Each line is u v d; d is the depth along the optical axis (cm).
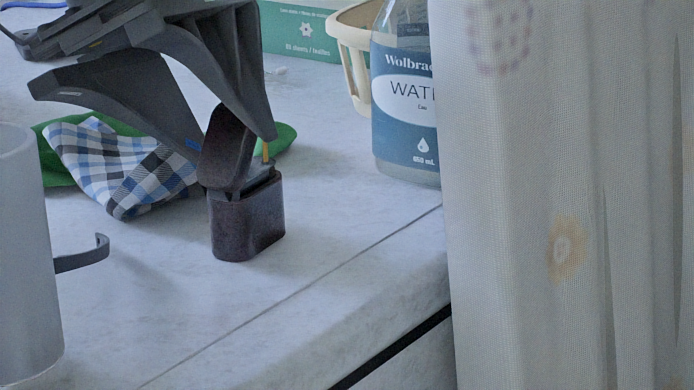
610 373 81.4
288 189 87.6
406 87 84.4
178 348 68.7
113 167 88.9
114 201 83.5
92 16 69.2
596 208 75.7
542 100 70.0
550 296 73.6
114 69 74.5
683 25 82.7
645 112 78.6
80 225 83.8
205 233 81.7
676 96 83.6
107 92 73.2
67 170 91.2
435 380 78.8
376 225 81.6
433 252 78.0
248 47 76.1
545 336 73.3
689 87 84.1
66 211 85.9
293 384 67.4
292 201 85.7
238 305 72.8
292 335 69.6
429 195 85.5
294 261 77.5
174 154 83.9
